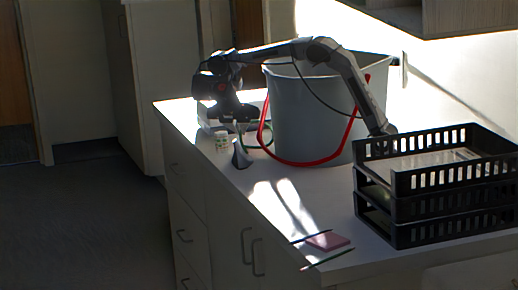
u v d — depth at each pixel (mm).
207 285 3462
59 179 5597
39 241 4862
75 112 5748
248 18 5118
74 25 5573
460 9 2414
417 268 2483
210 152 3128
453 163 2439
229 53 2803
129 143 5591
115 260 4666
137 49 5117
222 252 3202
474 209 2518
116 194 5394
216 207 3164
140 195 5379
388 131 2806
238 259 3051
